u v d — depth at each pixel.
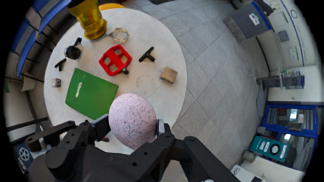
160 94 0.336
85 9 0.108
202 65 1.011
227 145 1.176
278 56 1.427
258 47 1.899
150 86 0.326
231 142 1.209
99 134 0.075
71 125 0.053
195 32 1.003
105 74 0.281
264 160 0.887
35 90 0.373
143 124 0.085
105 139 0.250
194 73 0.976
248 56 1.454
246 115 1.344
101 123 0.081
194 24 1.007
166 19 0.893
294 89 0.790
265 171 0.657
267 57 1.980
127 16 0.295
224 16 1.284
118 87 0.294
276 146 0.800
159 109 0.335
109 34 0.272
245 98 1.318
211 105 1.043
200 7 1.077
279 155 0.574
